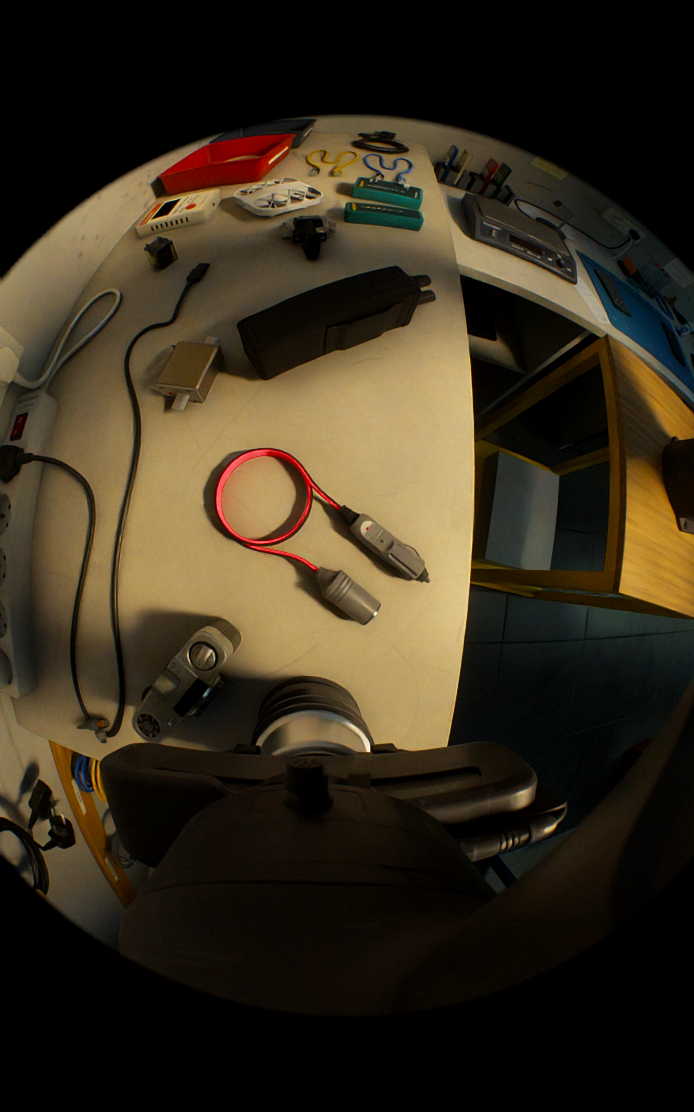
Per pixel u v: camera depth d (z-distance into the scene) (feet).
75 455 0.910
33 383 0.722
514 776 0.404
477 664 4.207
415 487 1.052
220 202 0.937
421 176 1.076
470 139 0.853
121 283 0.899
